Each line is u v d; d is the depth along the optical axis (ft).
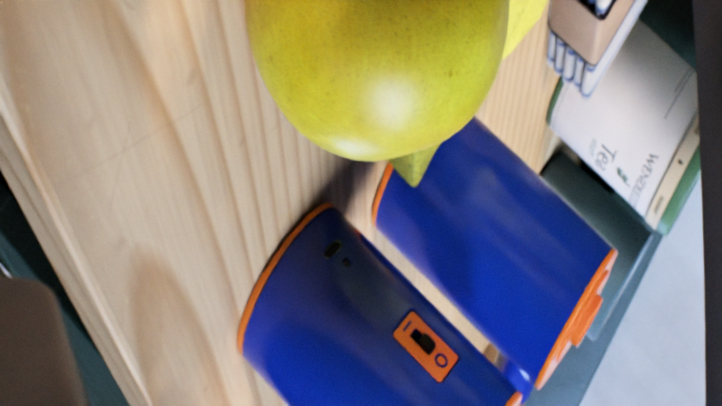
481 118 1.879
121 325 1.043
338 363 1.278
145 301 1.065
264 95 1.066
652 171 2.227
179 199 1.018
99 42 0.769
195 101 0.947
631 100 2.227
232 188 1.113
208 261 1.154
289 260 1.309
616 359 4.005
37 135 0.758
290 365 1.306
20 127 0.734
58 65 0.738
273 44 0.797
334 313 1.288
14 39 0.678
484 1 0.793
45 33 0.705
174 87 0.901
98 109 0.814
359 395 1.269
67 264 0.958
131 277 1.010
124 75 0.822
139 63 0.833
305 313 1.293
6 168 0.879
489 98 1.863
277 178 1.206
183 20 0.858
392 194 1.537
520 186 1.507
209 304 1.219
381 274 1.326
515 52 1.853
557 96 2.309
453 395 1.256
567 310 1.448
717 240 0.326
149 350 1.135
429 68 0.780
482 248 1.486
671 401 3.869
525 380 1.541
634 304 3.635
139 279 1.028
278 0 0.783
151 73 0.857
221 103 0.993
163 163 0.953
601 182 3.198
